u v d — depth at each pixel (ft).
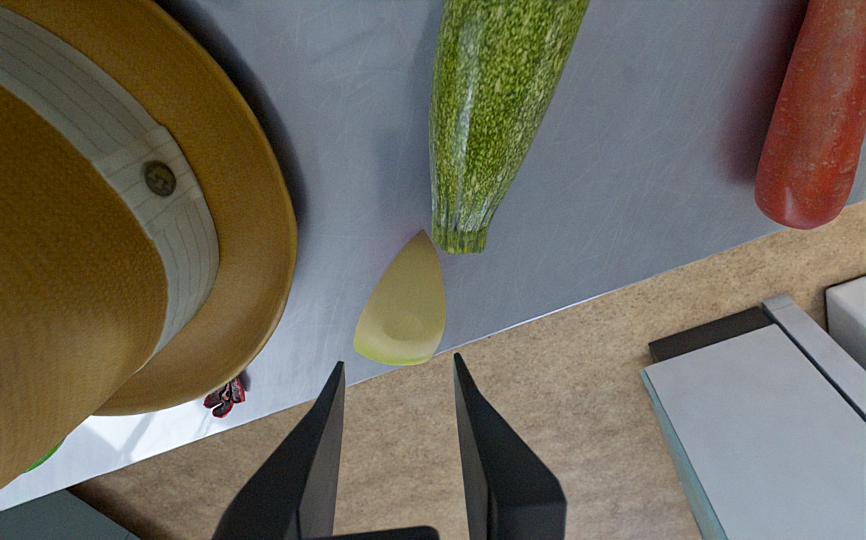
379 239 0.848
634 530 6.991
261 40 0.678
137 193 0.645
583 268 0.905
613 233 0.870
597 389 5.472
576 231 0.863
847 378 4.001
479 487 0.483
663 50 0.716
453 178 0.646
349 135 0.753
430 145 0.669
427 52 0.698
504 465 0.465
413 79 0.716
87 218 0.579
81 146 0.599
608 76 0.730
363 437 5.644
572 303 0.945
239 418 1.050
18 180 0.521
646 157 0.800
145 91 0.695
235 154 0.747
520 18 0.515
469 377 0.602
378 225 0.834
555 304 0.944
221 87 0.673
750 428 4.018
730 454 3.917
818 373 4.160
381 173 0.787
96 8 0.637
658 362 4.909
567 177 0.810
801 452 3.725
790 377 4.229
